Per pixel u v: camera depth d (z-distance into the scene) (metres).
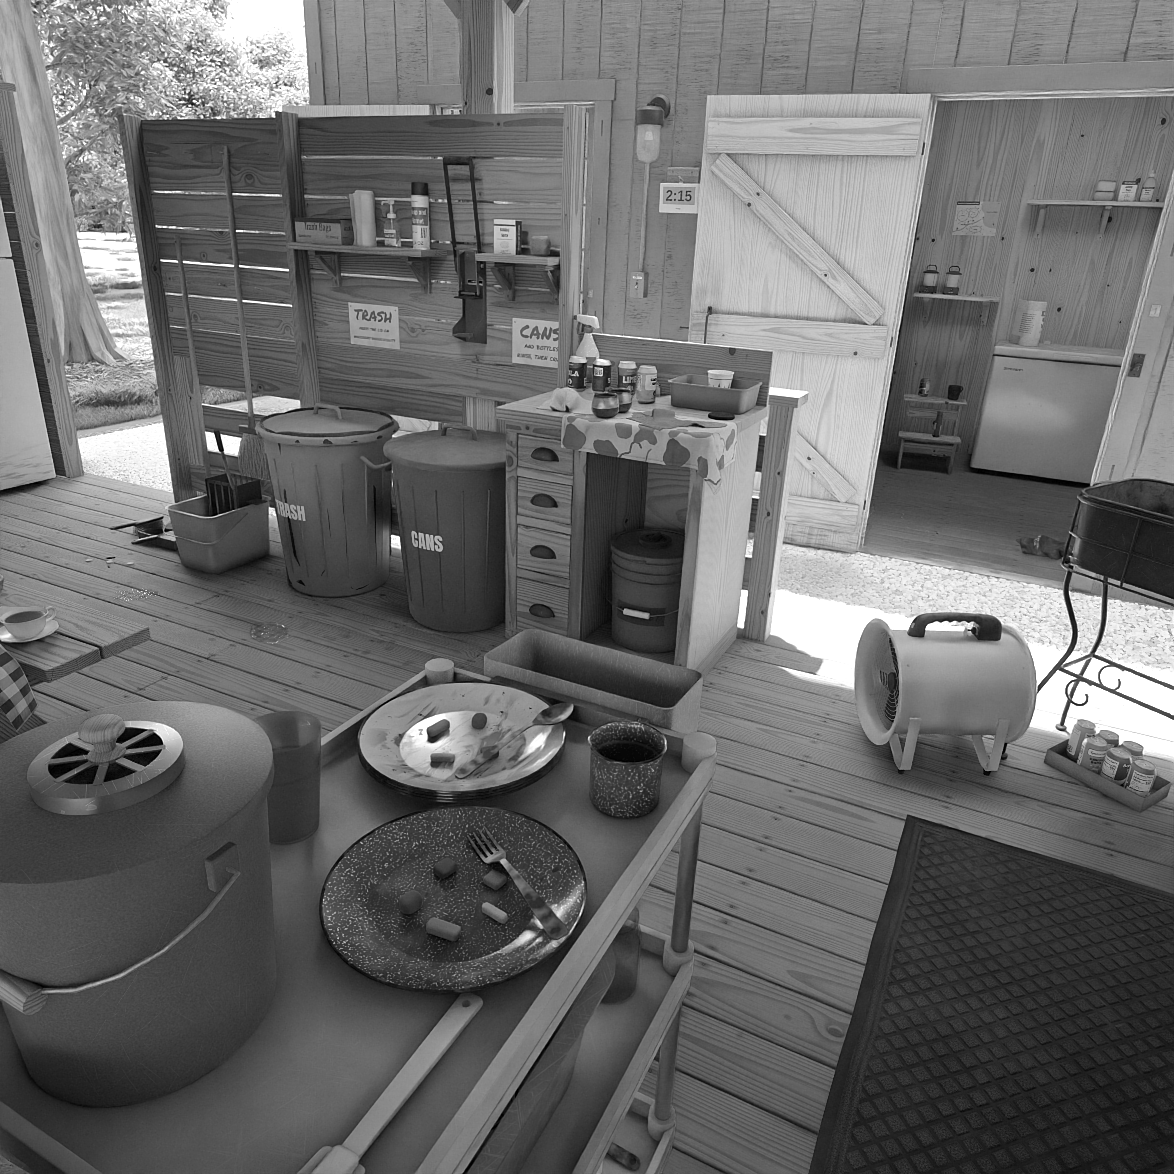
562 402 2.832
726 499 2.889
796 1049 1.699
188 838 0.602
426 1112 0.671
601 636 3.129
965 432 6.501
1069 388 5.562
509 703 1.197
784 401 3.029
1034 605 3.850
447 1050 0.722
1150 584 2.235
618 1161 1.328
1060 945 1.971
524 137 3.108
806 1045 1.708
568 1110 1.039
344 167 3.483
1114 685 3.172
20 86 7.621
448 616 3.316
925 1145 1.523
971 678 2.480
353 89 4.851
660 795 1.058
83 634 2.255
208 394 7.472
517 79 4.416
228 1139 0.646
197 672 2.990
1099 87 3.375
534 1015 0.727
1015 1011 1.796
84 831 0.602
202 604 3.508
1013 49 3.472
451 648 3.232
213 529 3.706
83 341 8.432
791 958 1.912
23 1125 0.624
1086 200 5.719
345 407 3.767
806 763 2.619
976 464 5.954
